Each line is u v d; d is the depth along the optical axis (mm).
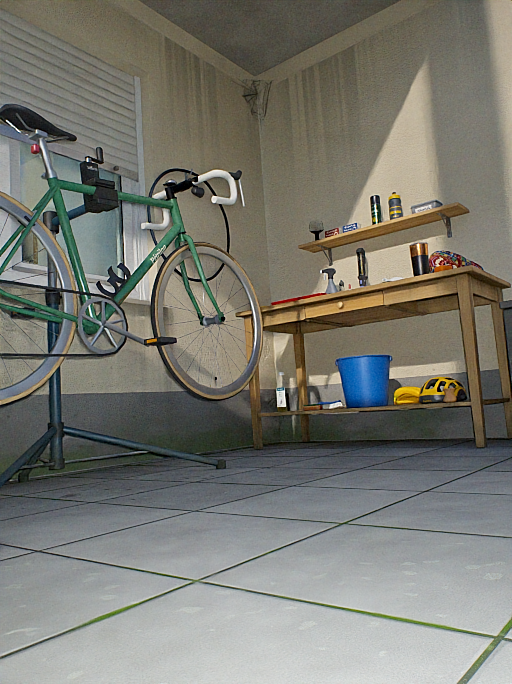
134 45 3188
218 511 1321
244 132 3902
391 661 508
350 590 707
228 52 3783
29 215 1804
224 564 864
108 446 2733
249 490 1627
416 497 1336
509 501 1213
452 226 3147
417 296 2647
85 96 2979
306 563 840
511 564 770
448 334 3133
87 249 4813
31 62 2751
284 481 1773
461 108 3147
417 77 3317
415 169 3298
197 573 825
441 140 3209
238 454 2953
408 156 3329
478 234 3057
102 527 1219
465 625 577
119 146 3117
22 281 2600
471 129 3107
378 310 2921
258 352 2635
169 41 3419
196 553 942
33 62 2757
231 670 511
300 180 3800
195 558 910
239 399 3524
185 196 3365
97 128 3013
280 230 3884
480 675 472
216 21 3474
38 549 1048
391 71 3423
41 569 904
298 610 649
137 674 515
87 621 658
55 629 640
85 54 3009
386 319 3267
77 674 523
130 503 1529
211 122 3636
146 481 2014
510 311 2426
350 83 3596
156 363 3033
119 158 3111
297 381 3610
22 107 1776
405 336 3288
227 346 3496
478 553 834
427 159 3256
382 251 3403
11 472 1734
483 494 1318
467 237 3093
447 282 2563
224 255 2528
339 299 2906
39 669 539
